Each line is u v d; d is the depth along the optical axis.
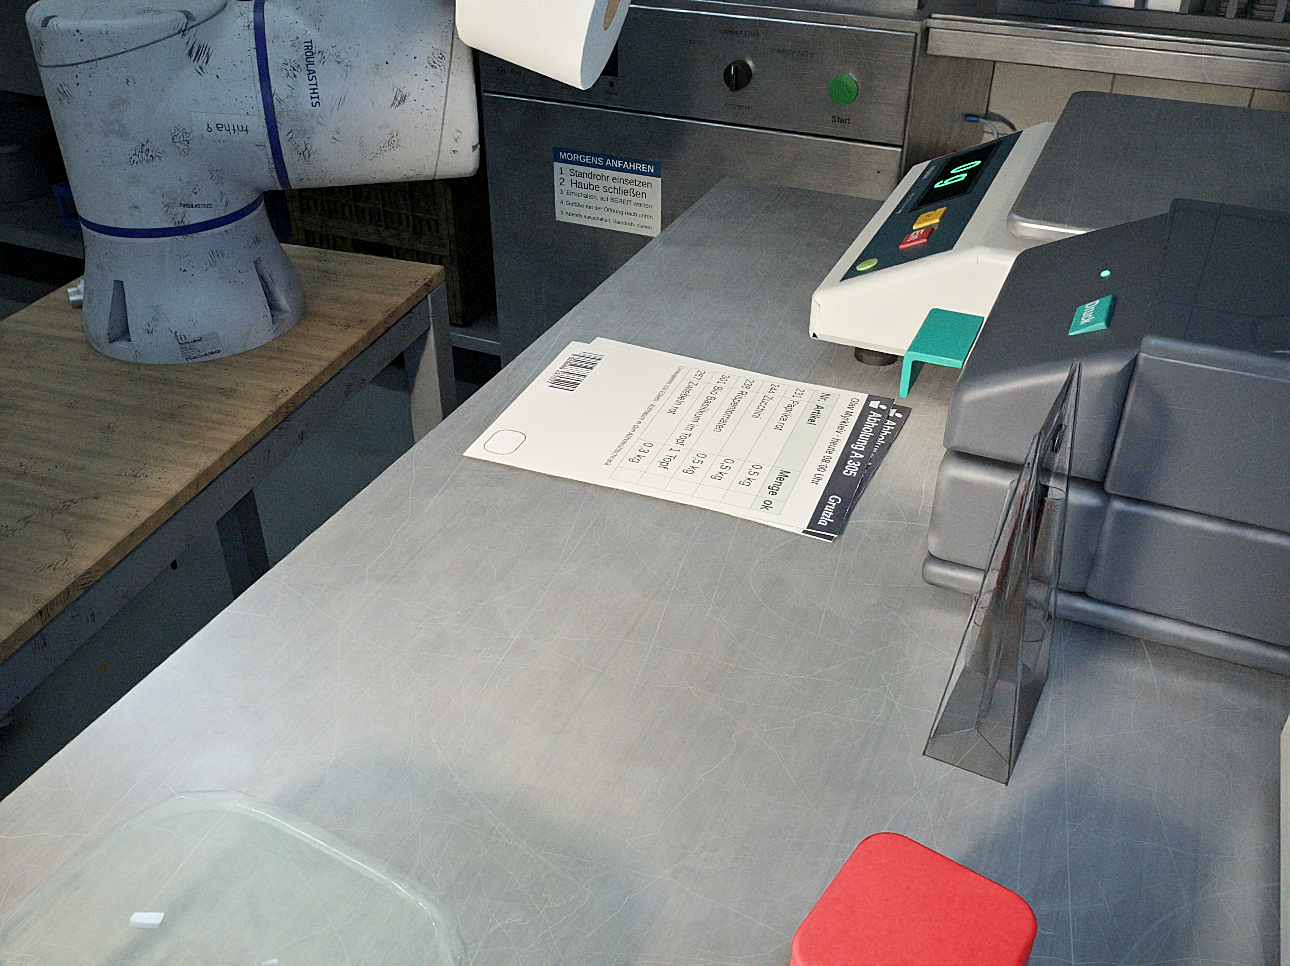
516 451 0.658
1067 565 0.517
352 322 1.123
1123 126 0.787
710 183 1.930
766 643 0.530
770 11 1.749
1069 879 0.424
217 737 0.481
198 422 0.968
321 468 2.308
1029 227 0.648
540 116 1.996
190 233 1.017
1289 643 0.493
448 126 1.011
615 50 1.876
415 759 0.471
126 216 0.999
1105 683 0.509
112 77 0.935
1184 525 0.486
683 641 0.531
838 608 0.550
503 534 0.598
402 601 0.554
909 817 0.448
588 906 0.414
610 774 0.465
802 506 0.614
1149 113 0.812
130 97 0.945
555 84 1.950
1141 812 0.450
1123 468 0.484
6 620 0.760
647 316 0.809
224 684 0.507
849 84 1.746
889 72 1.721
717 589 0.562
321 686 0.506
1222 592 0.494
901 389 0.541
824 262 0.887
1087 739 0.481
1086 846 0.436
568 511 0.615
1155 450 0.474
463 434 0.679
